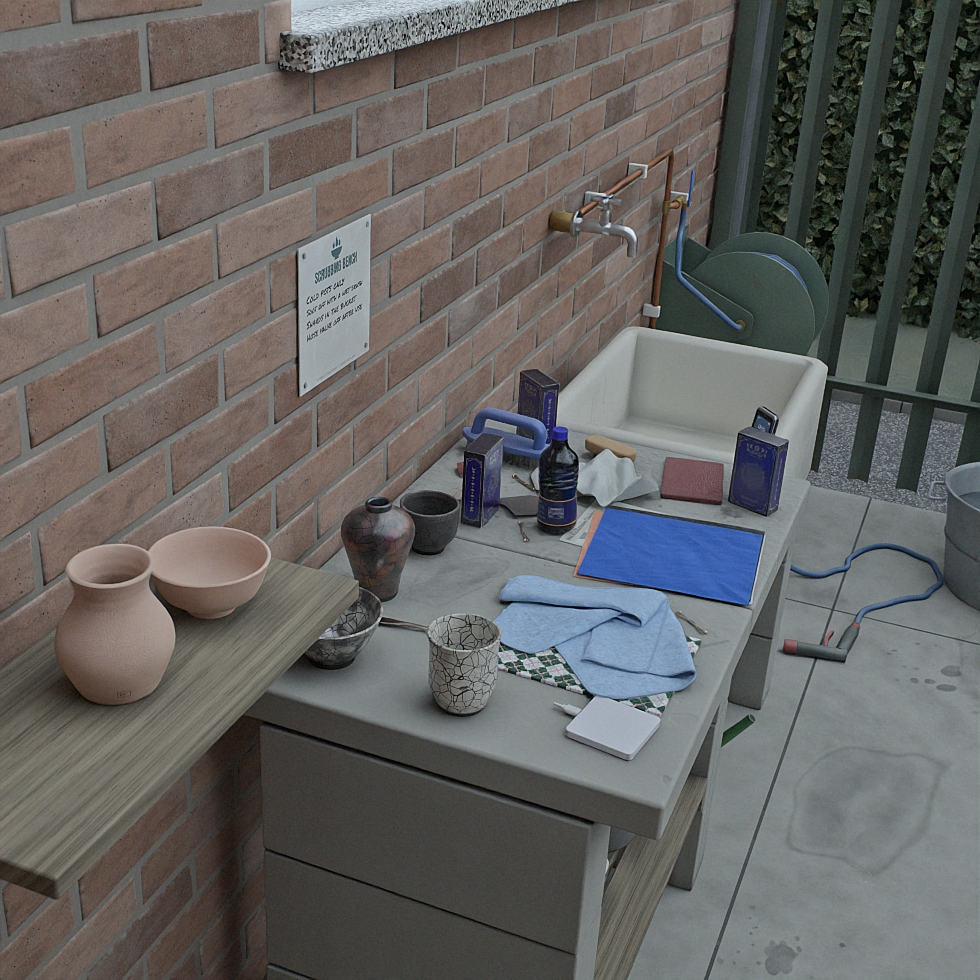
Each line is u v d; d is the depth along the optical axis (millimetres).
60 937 1506
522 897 1617
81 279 1298
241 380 1617
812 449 2831
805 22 5581
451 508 1983
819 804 2856
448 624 1628
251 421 1664
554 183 2563
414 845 1653
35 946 1463
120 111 1299
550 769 1533
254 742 1865
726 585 1920
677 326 3513
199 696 1271
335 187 1741
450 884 1656
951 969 2453
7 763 1168
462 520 2059
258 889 1973
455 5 1867
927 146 3753
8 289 1204
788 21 5467
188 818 1730
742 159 3838
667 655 1739
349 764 1641
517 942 1654
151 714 1242
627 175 3024
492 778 1563
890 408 4881
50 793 1135
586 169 2726
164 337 1450
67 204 1255
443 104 1999
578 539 2034
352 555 1802
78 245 1277
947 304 3906
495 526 2061
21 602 1317
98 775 1160
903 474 4155
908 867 2693
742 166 3848
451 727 1595
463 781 1584
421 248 2034
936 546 3947
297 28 1567
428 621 1804
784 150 5571
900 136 5616
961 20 5100
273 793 1713
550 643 1749
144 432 1447
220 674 1305
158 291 1416
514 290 2475
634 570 1943
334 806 1680
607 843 1649
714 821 2789
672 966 2424
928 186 5652
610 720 1607
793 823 2796
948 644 3461
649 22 2927
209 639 1359
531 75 2324
